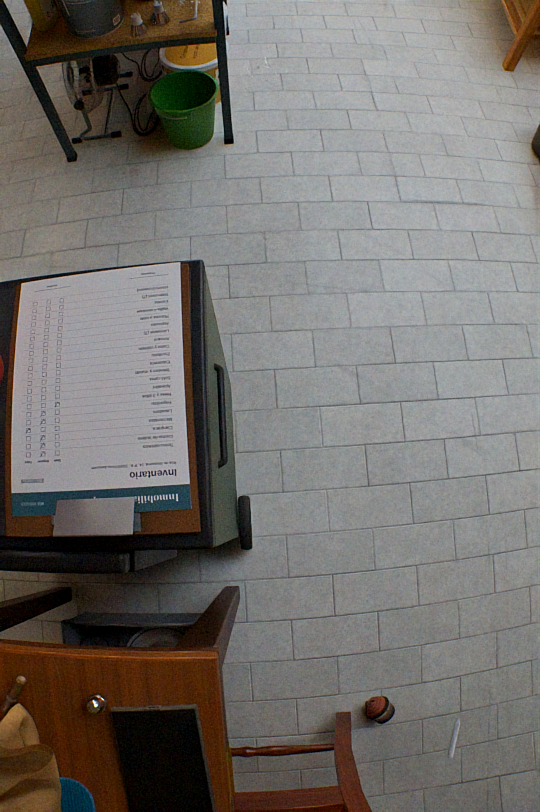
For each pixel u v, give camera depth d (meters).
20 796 0.305
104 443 0.535
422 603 1.075
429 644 1.050
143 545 0.516
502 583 1.082
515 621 1.058
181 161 1.368
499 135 1.417
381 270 1.277
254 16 1.563
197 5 0.995
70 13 0.894
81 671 0.361
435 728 0.996
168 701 0.357
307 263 1.281
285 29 1.541
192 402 0.548
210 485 0.536
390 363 1.215
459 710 1.006
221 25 0.955
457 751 0.978
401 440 1.169
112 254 1.290
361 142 1.390
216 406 0.684
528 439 1.168
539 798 0.944
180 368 0.556
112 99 1.428
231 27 1.544
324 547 1.109
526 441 1.167
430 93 1.459
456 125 1.421
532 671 1.024
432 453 1.161
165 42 0.988
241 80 1.461
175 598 1.080
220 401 0.670
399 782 0.962
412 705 1.013
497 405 1.190
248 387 1.199
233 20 1.556
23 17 1.587
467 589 1.081
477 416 1.183
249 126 1.403
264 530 1.119
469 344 1.229
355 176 1.355
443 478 1.146
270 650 1.051
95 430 0.539
